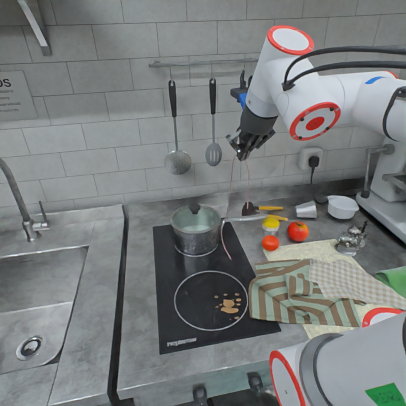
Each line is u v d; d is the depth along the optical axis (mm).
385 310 500
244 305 787
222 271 903
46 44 875
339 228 1081
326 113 419
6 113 954
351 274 844
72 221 1169
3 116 957
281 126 1151
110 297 833
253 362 654
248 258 957
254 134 644
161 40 931
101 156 1084
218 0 904
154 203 1194
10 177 963
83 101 980
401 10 1016
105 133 1045
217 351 680
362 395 292
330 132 1203
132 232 1107
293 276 832
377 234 1042
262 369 675
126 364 661
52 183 1101
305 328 719
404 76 961
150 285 868
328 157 1261
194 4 899
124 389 616
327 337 416
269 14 948
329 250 970
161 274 902
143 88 993
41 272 1062
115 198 1179
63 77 934
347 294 778
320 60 1050
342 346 334
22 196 1106
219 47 971
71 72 931
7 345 996
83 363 667
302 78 427
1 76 901
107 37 902
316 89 414
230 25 944
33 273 1058
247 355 668
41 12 844
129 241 1059
